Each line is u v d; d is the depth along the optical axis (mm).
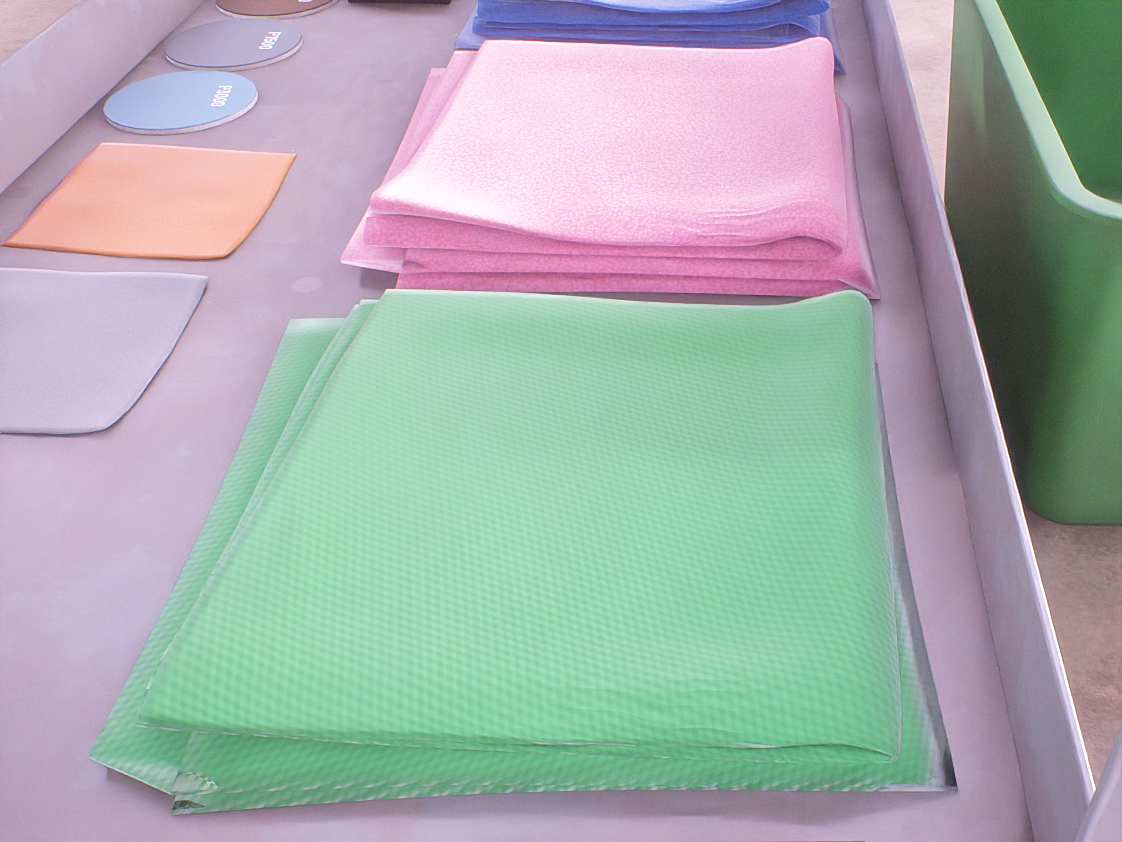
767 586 322
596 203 472
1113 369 441
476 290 459
